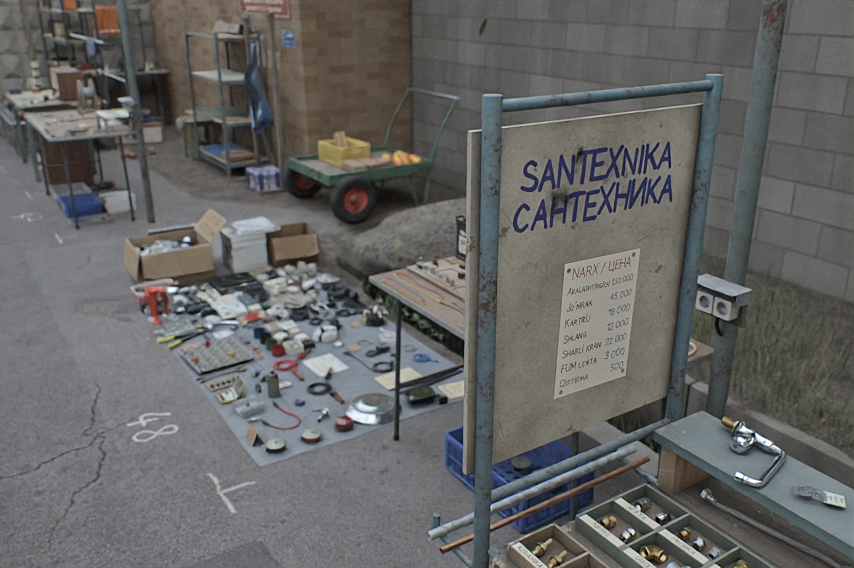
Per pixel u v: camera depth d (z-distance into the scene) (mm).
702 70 4823
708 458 1598
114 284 5113
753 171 2159
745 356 3572
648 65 5169
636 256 1626
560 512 2852
